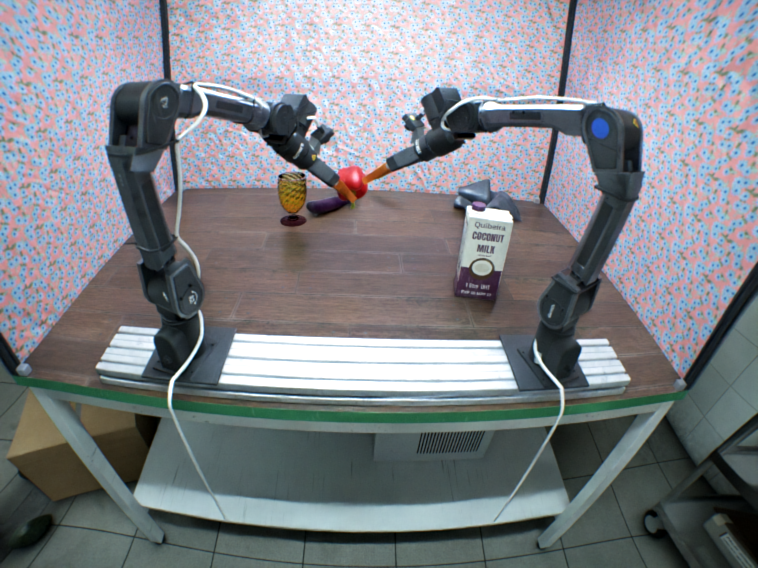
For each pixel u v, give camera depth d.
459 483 1.159
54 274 0.736
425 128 1.326
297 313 0.836
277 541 1.166
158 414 0.661
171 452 1.170
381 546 1.179
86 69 0.755
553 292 0.584
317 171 0.797
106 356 0.628
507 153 1.373
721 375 1.303
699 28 0.629
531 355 0.671
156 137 0.429
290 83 1.229
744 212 0.550
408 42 1.161
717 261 0.610
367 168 1.404
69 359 0.659
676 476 1.337
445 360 0.684
